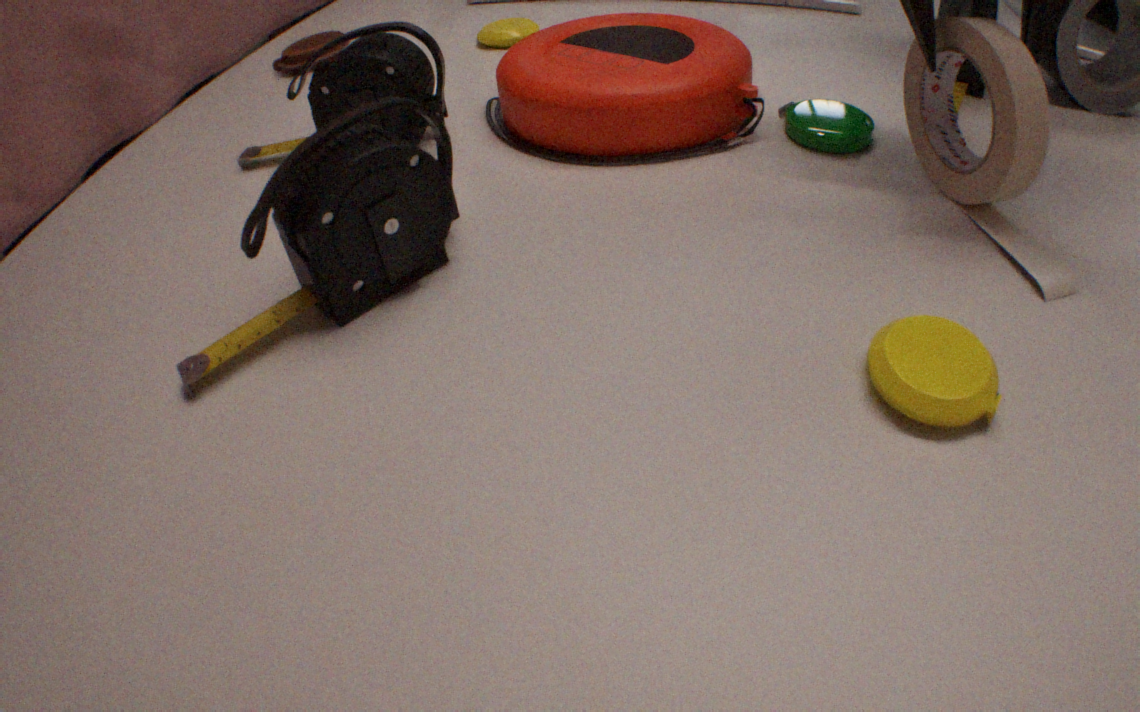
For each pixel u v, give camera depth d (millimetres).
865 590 170
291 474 221
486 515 203
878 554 178
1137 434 188
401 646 173
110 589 187
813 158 335
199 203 378
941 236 280
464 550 195
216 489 218
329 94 353
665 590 180
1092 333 226
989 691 141
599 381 239
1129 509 168
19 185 396
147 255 343
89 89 453
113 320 301
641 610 176
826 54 443
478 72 464
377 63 341
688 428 220
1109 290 243
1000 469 191
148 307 304
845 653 158
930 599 164
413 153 257
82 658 167
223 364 266
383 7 658
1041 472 186
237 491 217
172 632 176
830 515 190
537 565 189
